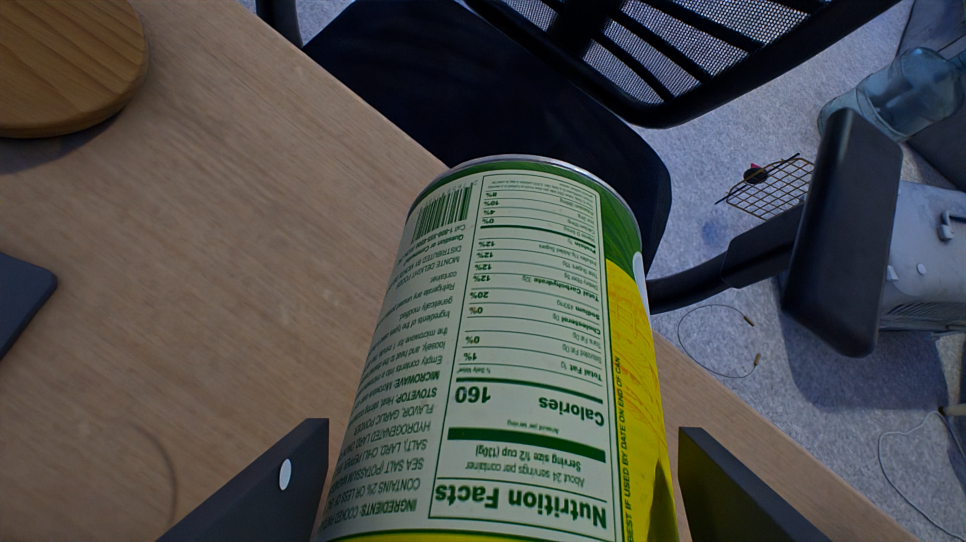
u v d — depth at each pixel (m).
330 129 0.255
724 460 0.089
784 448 0.287
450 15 0.674
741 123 1.526
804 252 0.445
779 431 0.290
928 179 1.762
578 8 0.693
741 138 1.505
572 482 0.090
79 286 0.199
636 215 0.675
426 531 0.084
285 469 0.086
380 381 0.112
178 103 0.234
